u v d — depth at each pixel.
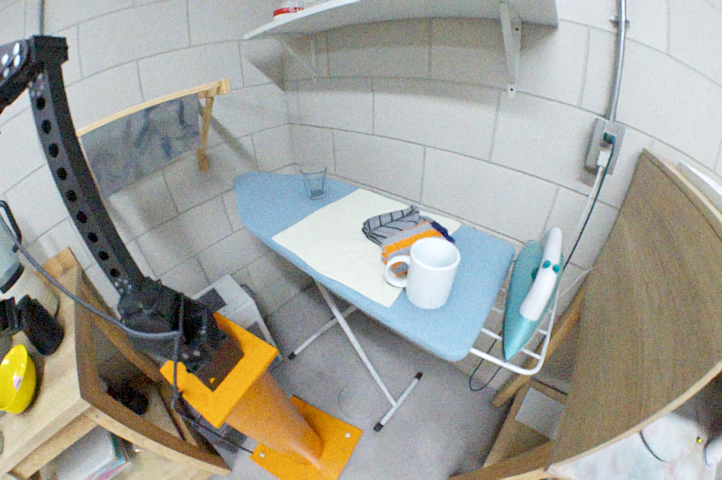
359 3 0.426
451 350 0.369
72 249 0.531
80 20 0.267
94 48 0.365
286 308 1.525
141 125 0.458
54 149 0.132
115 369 0.739
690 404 0.180
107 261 0.209
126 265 0.233
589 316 0.438
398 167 0.862
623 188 0.427
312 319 1.462
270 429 0.466
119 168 0.447
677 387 0.097
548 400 0.752
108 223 0.209
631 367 0.199
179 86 0.678
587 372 0.322
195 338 0.315
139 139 0.468
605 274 0.434
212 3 0.599
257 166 1.088
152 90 0.606
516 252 0.717
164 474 0.521
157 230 0.811
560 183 0.543
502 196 0.672
